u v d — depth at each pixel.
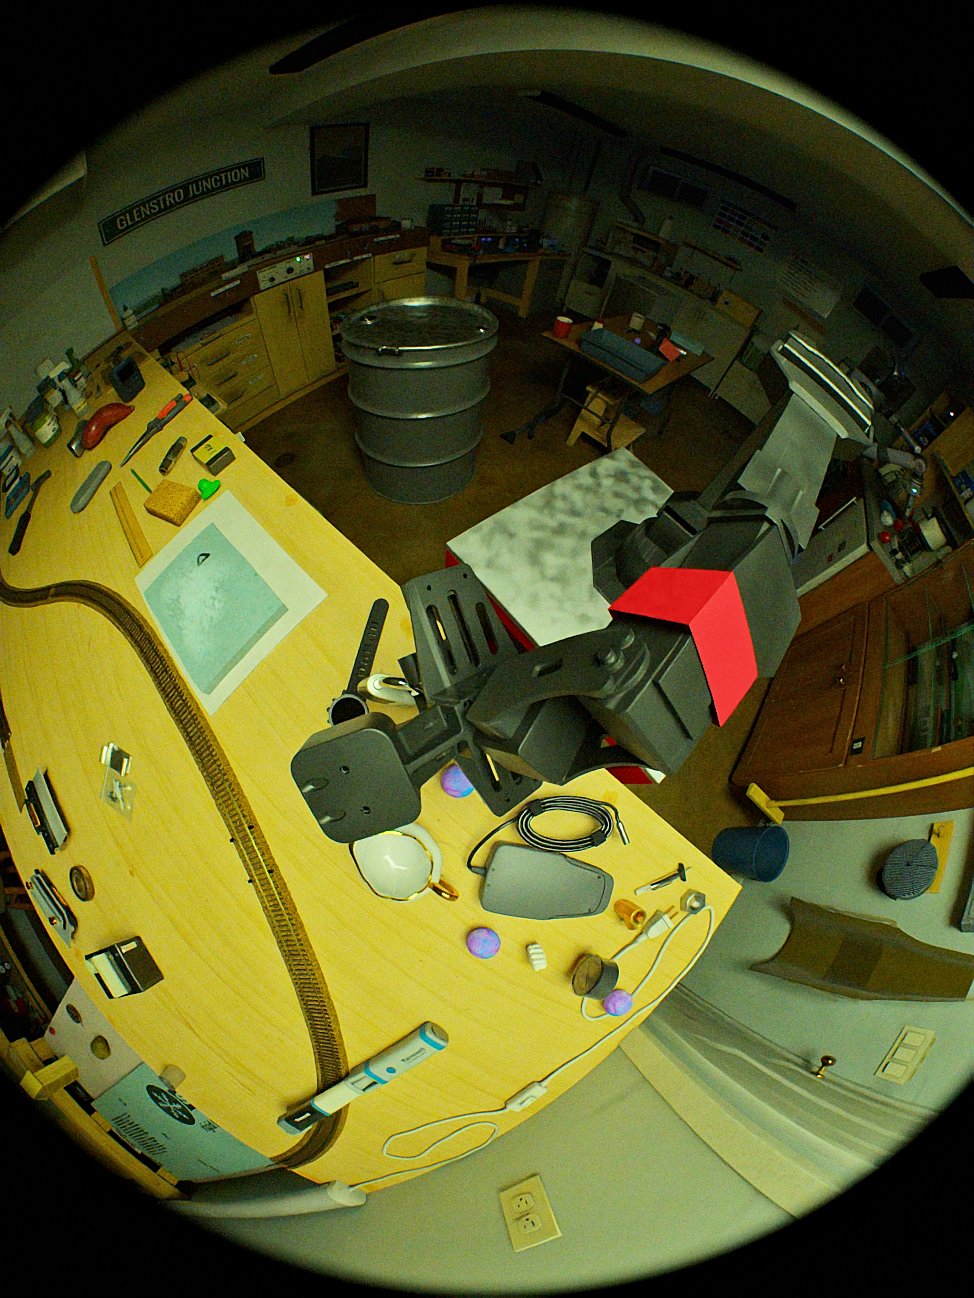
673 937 0.343
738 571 0.110
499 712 0.140
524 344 2.532
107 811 0.290
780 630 0.130
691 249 1.840
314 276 1.255
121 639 0.370
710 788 1.472
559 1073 0.259
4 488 0.384
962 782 0.402
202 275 0.961
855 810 0.866
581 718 0.159
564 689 0.122
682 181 1.196
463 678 0.205
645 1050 0.241
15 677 0.295
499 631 0.221
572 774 0.161
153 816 0.308
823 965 0.558
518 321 2.731
